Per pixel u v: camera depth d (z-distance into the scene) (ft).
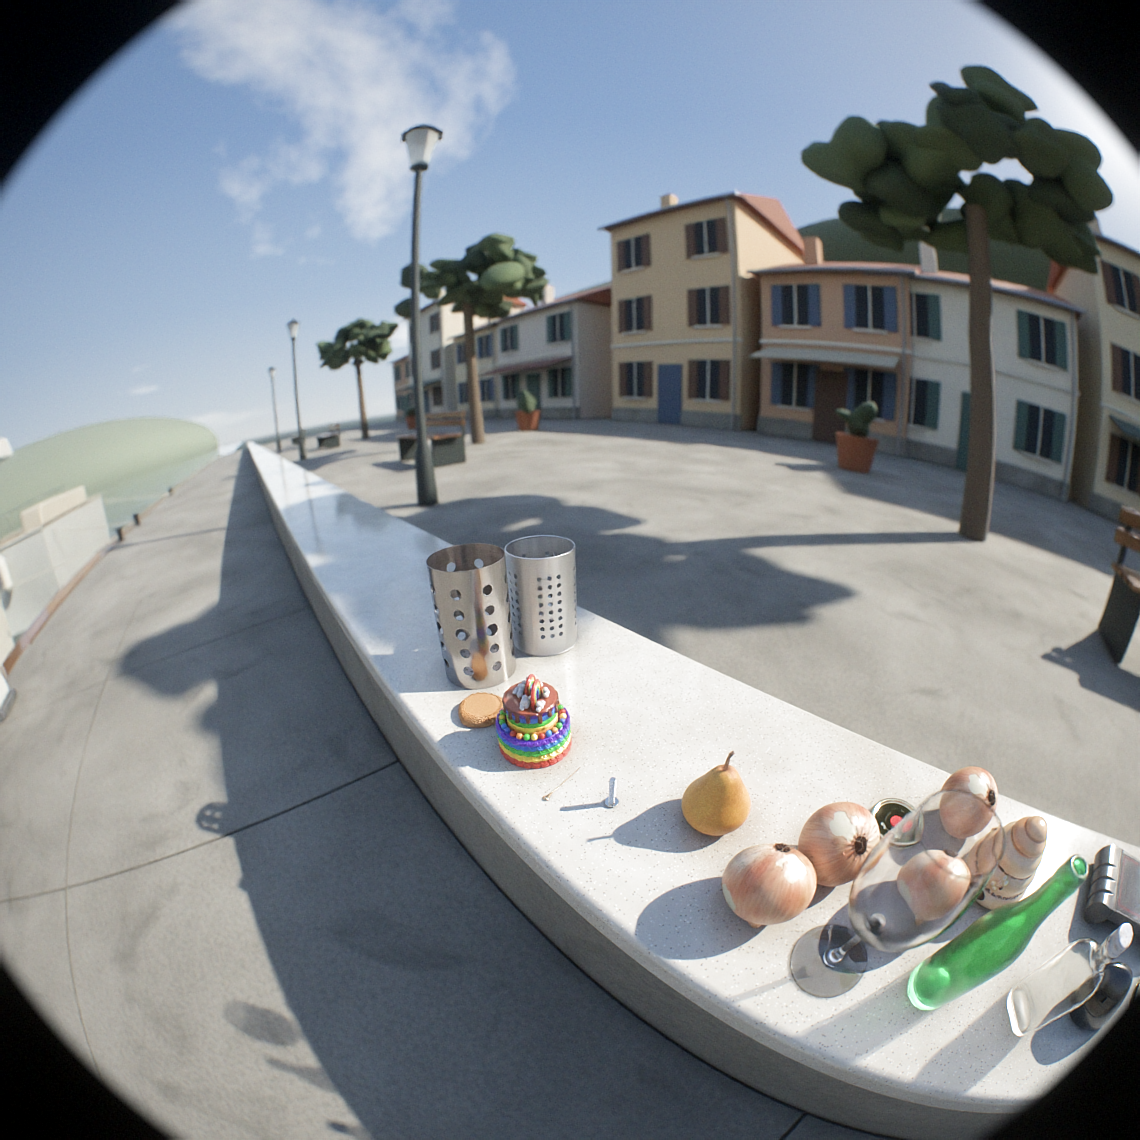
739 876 0.957
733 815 1.232
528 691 1.667
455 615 2.342
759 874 0.922
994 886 0.685
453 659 2.090
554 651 2.429
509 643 2.191
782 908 0.841
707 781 1.289
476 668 2.090
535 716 1.598
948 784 1.092
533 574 2.232
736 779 1.255
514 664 2.285
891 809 1.238
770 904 0.854
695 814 1.277
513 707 1.621
